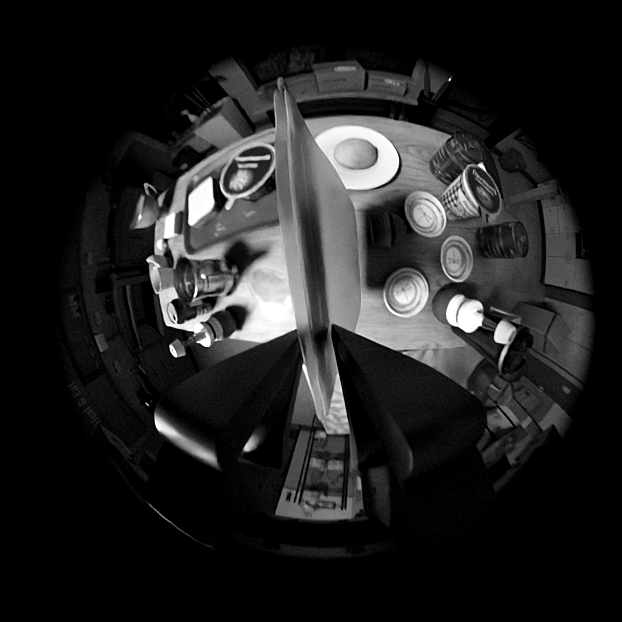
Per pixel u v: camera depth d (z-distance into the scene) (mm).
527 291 761
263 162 174
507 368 99
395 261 249
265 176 183
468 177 92
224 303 332
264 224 245
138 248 797
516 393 839
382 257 251
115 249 492
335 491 882
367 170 197
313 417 1771
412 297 255
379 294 272
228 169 180
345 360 53
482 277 215
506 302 910
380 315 284
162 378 1172
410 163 176
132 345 532
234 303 327
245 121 563
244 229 266
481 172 79
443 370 394
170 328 1424
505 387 230
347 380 58
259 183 188
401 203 213
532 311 602
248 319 333
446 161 119
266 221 257
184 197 256
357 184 203
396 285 254
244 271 299
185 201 241
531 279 692
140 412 822
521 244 95
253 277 300
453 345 274
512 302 882
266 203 245
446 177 153
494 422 812
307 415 1774
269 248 277
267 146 160
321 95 329
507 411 757
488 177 77
